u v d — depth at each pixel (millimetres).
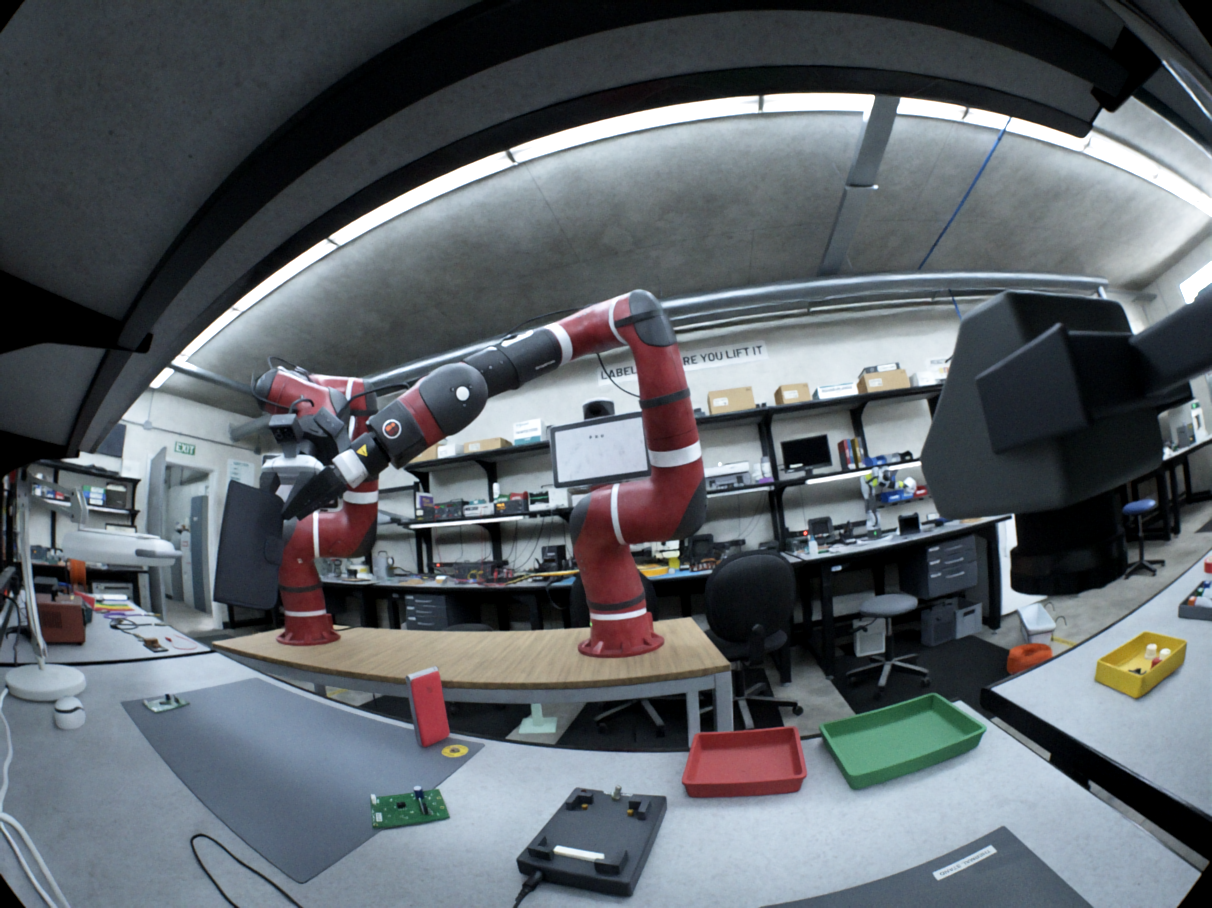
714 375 3323
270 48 75
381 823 252
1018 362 66
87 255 106
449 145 162
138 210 110
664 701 1979
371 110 114
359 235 2028
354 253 2171
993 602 1749
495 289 2891
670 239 2505
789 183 1950
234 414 4210
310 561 965
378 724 489
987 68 81
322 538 951
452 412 534
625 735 1789
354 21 81
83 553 201
